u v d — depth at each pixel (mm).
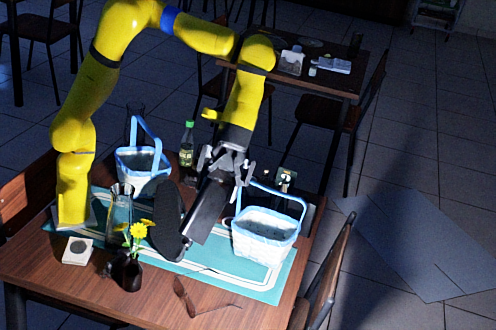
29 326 2233
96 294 1429
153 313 1404
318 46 3492
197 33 1205
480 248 3185
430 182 3764
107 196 1788
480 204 3620
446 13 6941
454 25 6695
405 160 3983
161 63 4803
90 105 1387
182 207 1698
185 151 1965
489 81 5791
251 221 1693
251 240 1561
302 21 6647
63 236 1597
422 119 4673
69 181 1551
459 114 4894
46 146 3374
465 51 6608
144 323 1387
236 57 1220
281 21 6505
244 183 1219
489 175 3989
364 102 4795
